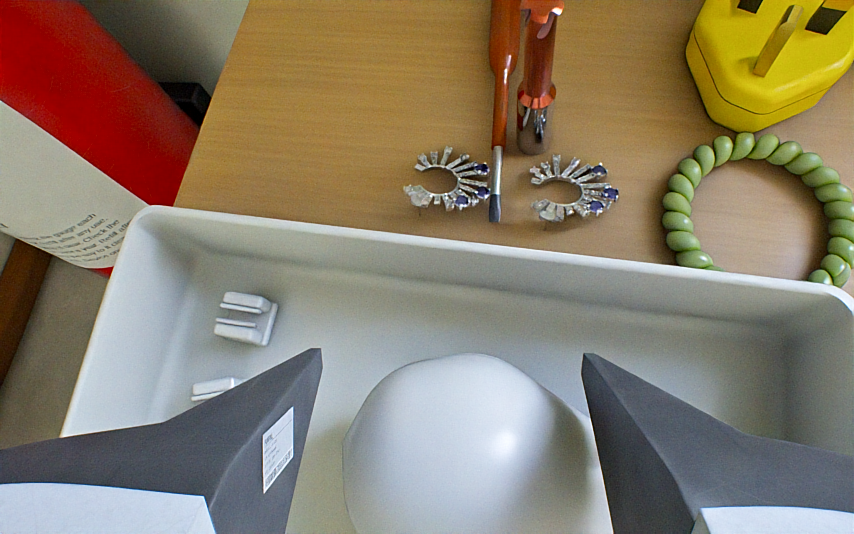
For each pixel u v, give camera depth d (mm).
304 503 160
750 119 171
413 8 222
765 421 148
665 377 157
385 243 146
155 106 346
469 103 202
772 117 171
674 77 193
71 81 270
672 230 167
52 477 72
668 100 190
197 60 409
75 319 1113
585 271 138
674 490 72
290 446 103
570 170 183
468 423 110
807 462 74
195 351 182
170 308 179
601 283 145
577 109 194
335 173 201
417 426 112
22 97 248
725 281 128
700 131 184
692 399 153
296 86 217
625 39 202
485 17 215
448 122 201
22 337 1118
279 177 204
